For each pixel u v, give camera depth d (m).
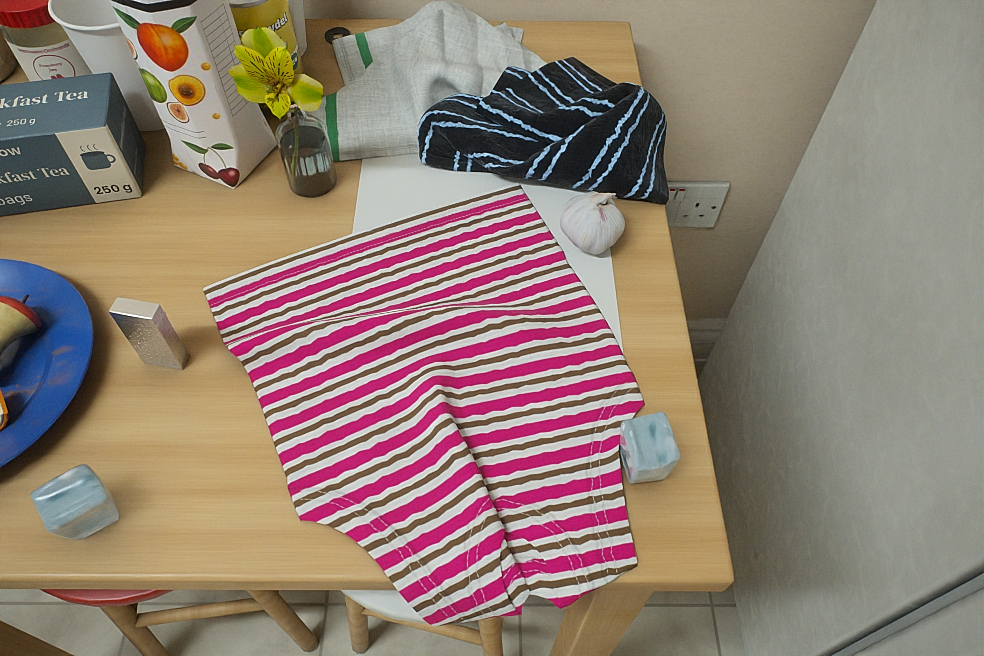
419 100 0.686
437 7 0.760
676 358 0.552
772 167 1.006
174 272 0.595
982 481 0.583
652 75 0.886
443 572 0.458
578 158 0.621
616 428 0.515
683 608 1.176
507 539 0.472
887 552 0.719
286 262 0.599
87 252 0.606
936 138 0.645
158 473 0.496
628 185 0.628
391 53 0.723
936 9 0.646
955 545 0.616
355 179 0.657
